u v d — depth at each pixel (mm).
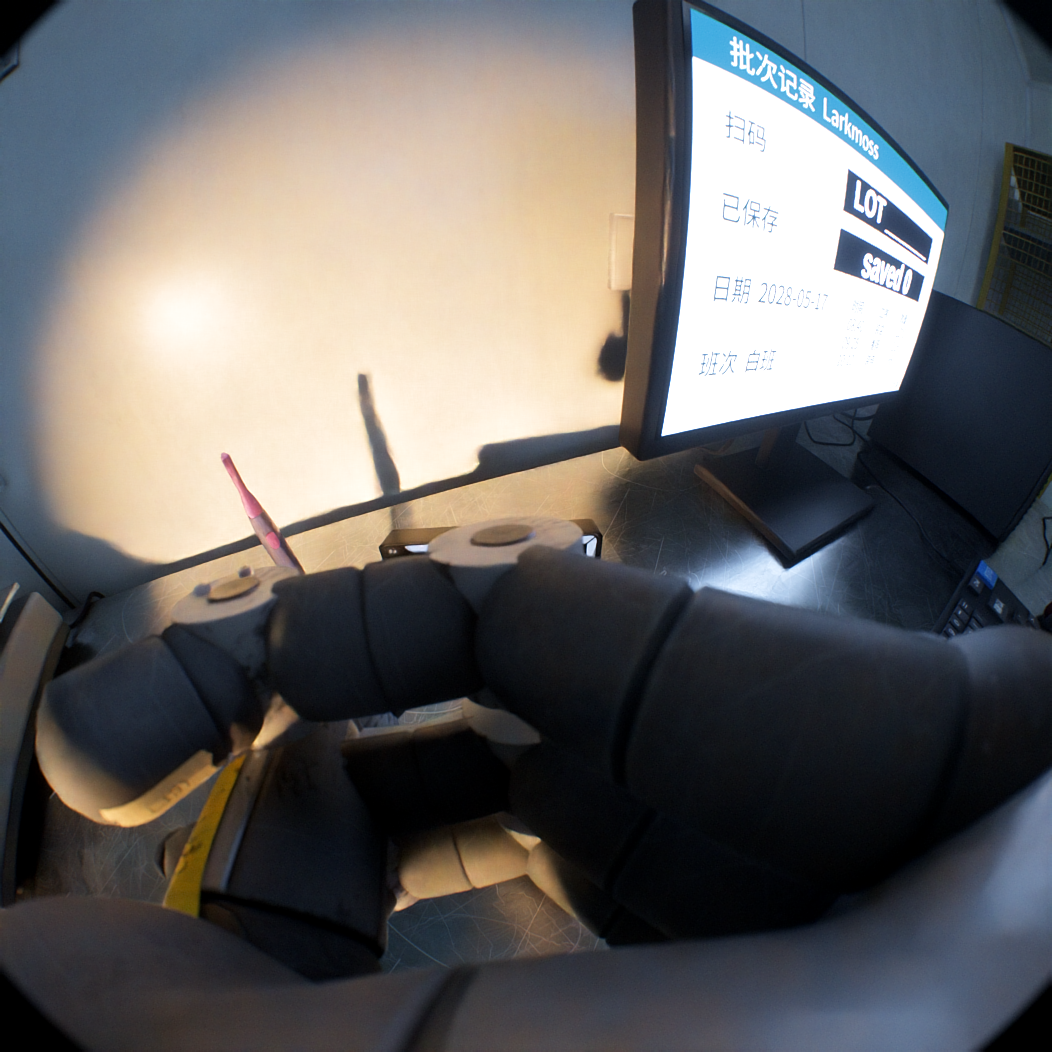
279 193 192
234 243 200
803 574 292
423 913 128
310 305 264
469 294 314
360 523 369
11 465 163
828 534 311
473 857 57
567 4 136
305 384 306
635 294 195
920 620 233
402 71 158
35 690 144
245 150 154
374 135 191
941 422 343
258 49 96
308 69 128
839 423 522
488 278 310
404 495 429
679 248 160
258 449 321
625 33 164
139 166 112
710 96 102
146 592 293
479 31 146
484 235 282
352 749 50
